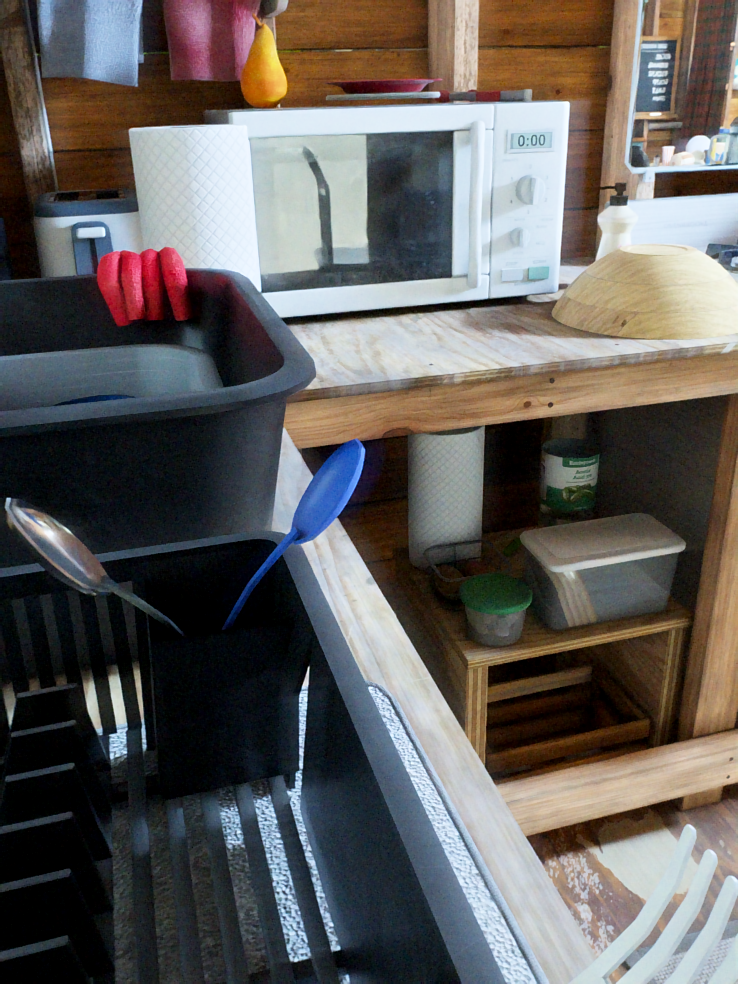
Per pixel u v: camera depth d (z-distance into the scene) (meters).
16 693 0.428
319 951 0.330
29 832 0.323
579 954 0.348
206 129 0.988
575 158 1.908
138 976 0.323
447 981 0.224
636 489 1.801
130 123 1.639
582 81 1.846
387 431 1.121
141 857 0.374
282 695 0.402
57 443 0.446
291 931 0.355
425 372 1.094
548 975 0.340
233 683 0.393
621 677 1.673
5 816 0.350
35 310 0.767
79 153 1.635
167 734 0.392
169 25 1.366
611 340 1.212
